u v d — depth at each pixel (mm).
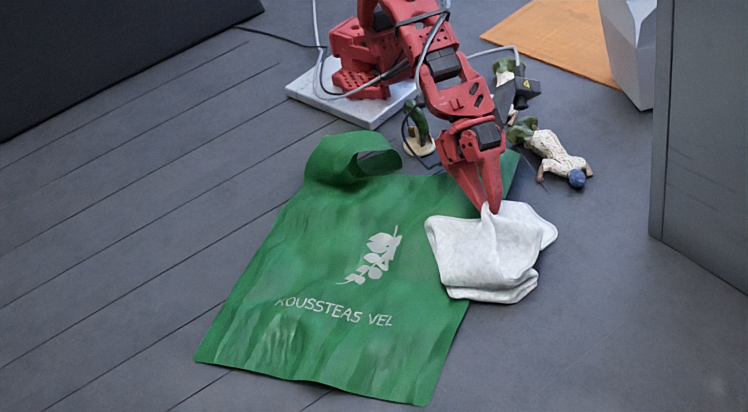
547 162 1121
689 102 886
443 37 1033
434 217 1046
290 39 1442
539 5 1422
